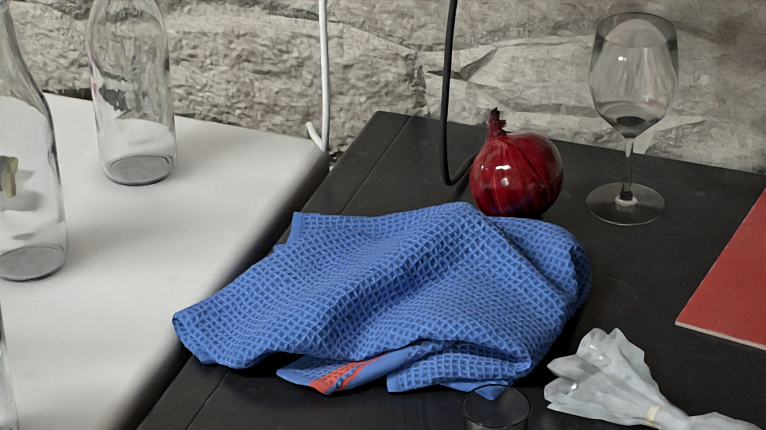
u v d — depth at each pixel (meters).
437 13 1.670
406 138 1.670
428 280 1.418
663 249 1.512
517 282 1.411
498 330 1.351
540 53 1.654
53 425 1.317
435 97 1.718
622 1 1.599
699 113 1.628
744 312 1.429
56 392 1.349
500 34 1.658
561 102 1.673
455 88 1.705
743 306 1.435
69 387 1.354
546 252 1.453
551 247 1.453
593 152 1.644
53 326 1.419
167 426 1.330
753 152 1.629
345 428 1.325
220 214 1.549
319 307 1.374
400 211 1.567
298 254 1.459
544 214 1.559
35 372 1.370
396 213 1.537
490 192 1.499
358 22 1.705
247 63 1.773
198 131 1.667
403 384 1.354
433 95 1.717
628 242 1.521
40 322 1.423
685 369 1.376
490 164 1.499
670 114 1.639
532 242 1.467
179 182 1.594
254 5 1.736
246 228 1.531
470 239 1.434
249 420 1.334
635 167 1.621
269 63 1.764
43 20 1.834
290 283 1.433
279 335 1.363
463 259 1.430
